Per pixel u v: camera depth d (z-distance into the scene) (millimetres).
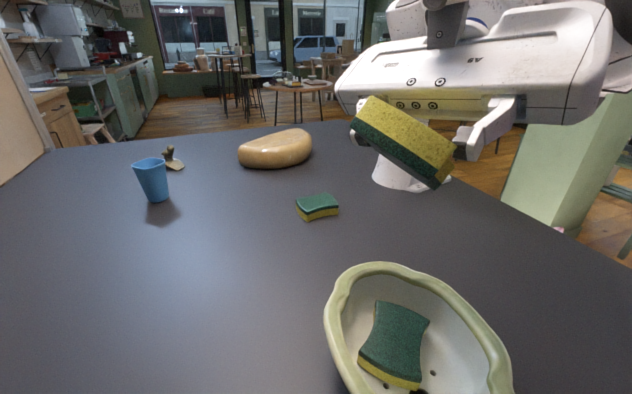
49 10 3001
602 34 169
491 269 502
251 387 335
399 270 393
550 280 478
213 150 1051
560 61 177
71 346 382
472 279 481
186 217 657
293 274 495
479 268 504
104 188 789
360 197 732
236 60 7386
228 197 738
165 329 403
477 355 313
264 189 775
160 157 993
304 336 392
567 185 1661
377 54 285
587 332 394
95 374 350
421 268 505
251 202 714
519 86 183
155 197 704
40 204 715
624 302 437
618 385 334
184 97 6881
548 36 196
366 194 745
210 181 822
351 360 283
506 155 3345
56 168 916
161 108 5804
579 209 1820
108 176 858
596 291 456
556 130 1667
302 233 599
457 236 585
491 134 194
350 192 756
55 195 756
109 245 570
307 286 471
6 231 615
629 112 1517
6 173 843
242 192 761
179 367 357
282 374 348
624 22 242
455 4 214
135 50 6693
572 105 174
